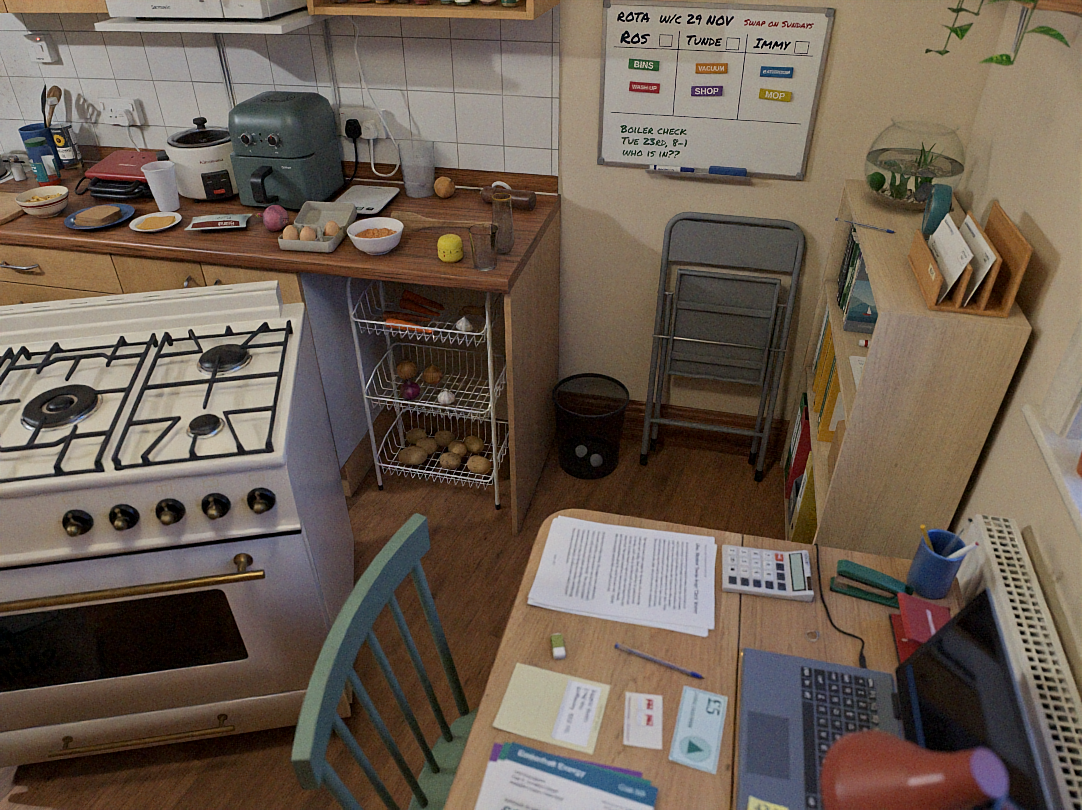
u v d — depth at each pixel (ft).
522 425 7.437
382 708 6.321
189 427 4.571
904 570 4.337
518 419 7.226
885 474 5.508
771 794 3.230
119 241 6.880
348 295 7.123
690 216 7.499
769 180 7.187
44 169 7.965
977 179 6.222
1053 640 3.754
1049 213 4.769
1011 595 4.002
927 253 5.011
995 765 2.014
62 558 4.426
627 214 7.714
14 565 4.420
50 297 7.564
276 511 4.579
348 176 8.155
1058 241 4.595
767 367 8.040
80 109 8.460
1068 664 3.826
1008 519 4.477
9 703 5.105
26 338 5.428
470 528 8.052
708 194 7.402
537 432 8.232
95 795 5.685
